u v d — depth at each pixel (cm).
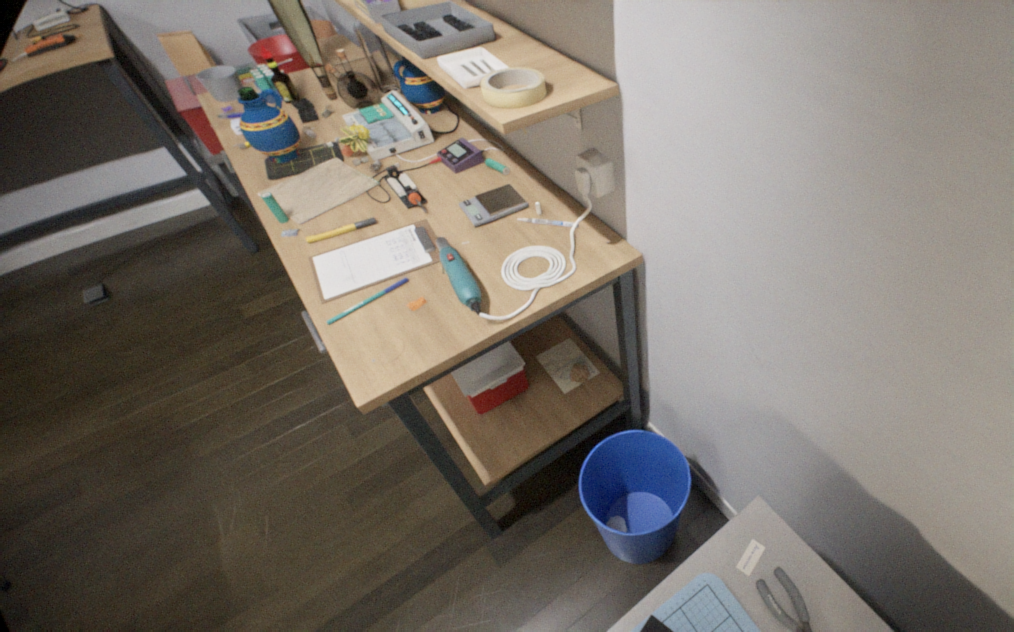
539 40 97.6
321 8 230.4
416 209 116.9
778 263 75.9
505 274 102.5
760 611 69.4
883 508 85.6
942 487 71.9
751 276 82.7
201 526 143.0
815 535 110.1
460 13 101.8
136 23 196.8
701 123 73.8
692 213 86.8
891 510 84.1
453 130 140.7
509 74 81.8
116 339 188.3
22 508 145.4
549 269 102.6
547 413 143.5
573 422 141.7
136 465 155.1
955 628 86.3
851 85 52.9
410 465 156.0
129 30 196.7
